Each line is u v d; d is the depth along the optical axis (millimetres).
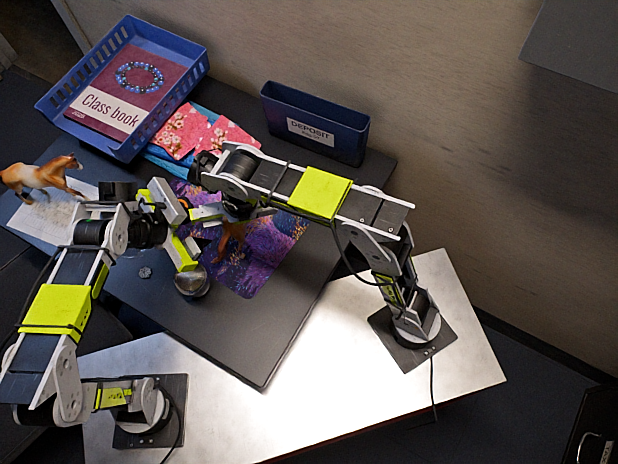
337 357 1016
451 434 1558
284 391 991
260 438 955
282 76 1132
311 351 1024
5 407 1205
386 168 1135
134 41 1256
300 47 1014
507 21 721
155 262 1058
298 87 1135
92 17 1384
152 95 1151
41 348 595
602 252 1047
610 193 895
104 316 1308
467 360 1001
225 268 1043
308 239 1065
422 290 877
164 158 1148
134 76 1180
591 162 858
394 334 998
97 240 707
